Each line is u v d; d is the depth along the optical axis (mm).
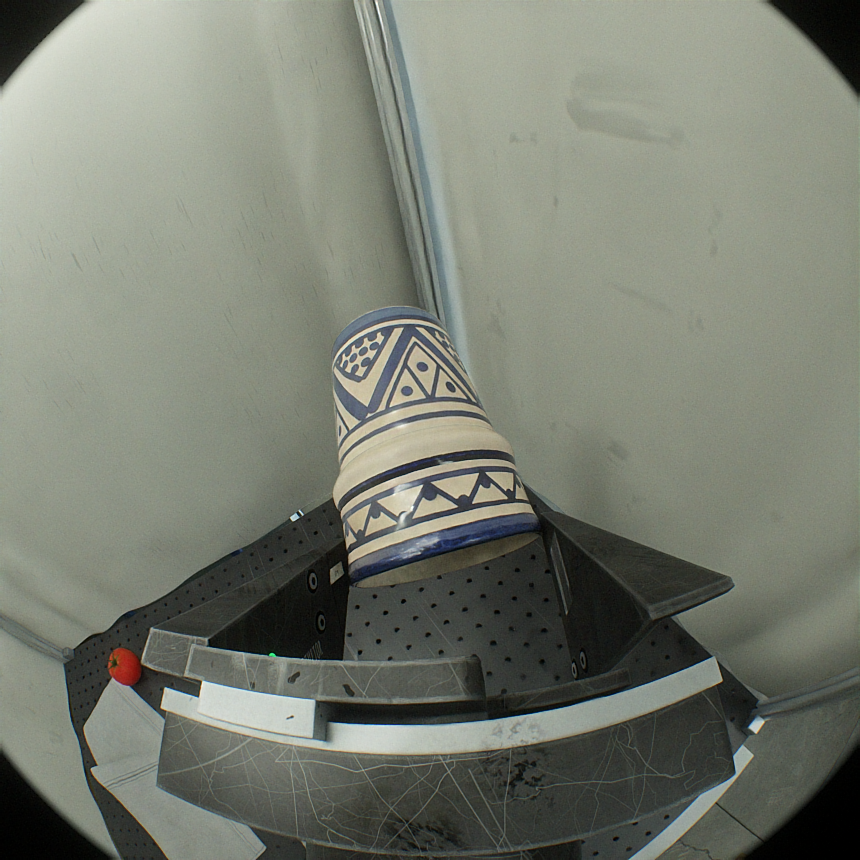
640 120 132
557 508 1391
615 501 338
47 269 175
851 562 109
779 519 167
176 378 311
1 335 165
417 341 157
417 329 161
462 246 338
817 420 124
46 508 257
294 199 292
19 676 190
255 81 200
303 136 255
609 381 273
